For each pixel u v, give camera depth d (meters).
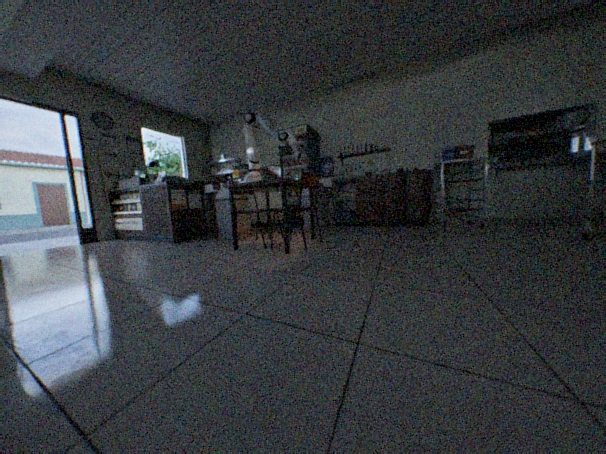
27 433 0.458
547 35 2.660
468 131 3.123
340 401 0.490
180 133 4.846
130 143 3.933
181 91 3.844
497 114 2.956
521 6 2.468
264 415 0.467
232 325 0.828
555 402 0.460
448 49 3.127
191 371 0.606
